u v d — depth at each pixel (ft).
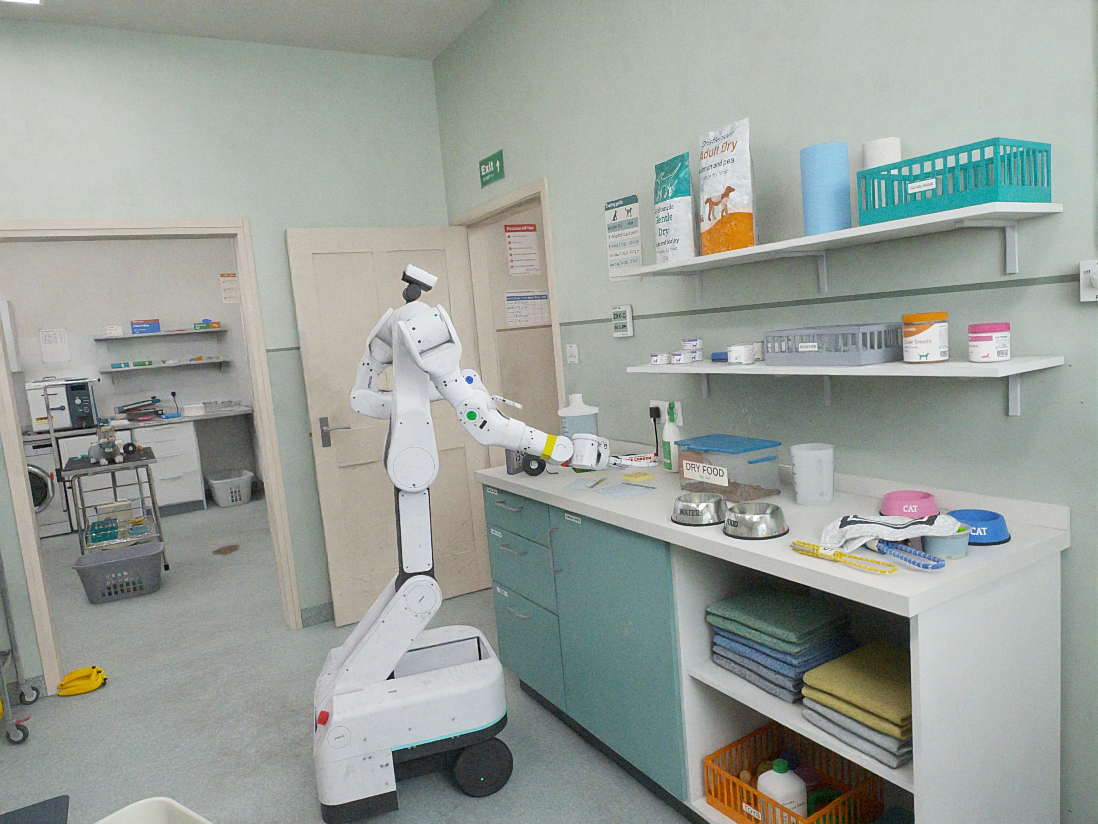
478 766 7.506
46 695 10.769
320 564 12.704
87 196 10.702
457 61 12.337
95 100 10.679
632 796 7.365
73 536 21.011
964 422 5.732
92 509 21.413
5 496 10.413
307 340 11.924
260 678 10.781
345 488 12.406
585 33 9.218
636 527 6.510
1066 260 4.970
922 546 4.958
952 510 5.861
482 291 13.469
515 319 14.312
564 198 10.128
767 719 7.017
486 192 12.075
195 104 11.335
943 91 5.523
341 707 7.121
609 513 6.851
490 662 7.821
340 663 7.985
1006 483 5.516
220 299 24.719
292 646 11.853
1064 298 5.010
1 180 10.182
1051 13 4.840
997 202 4.547
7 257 21.738
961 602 4.595
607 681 7.421
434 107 13.255
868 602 4.510
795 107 6.685
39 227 10.402
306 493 12.518
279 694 10.226
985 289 5.457
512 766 7.611
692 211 7.427
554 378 14.828
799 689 5.703
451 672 7.666
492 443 7.192
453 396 7.067
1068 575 5.224
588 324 10.037
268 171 11.922
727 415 7.975
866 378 6.434
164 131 11.147
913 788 4.638
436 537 13.225
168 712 9.968
